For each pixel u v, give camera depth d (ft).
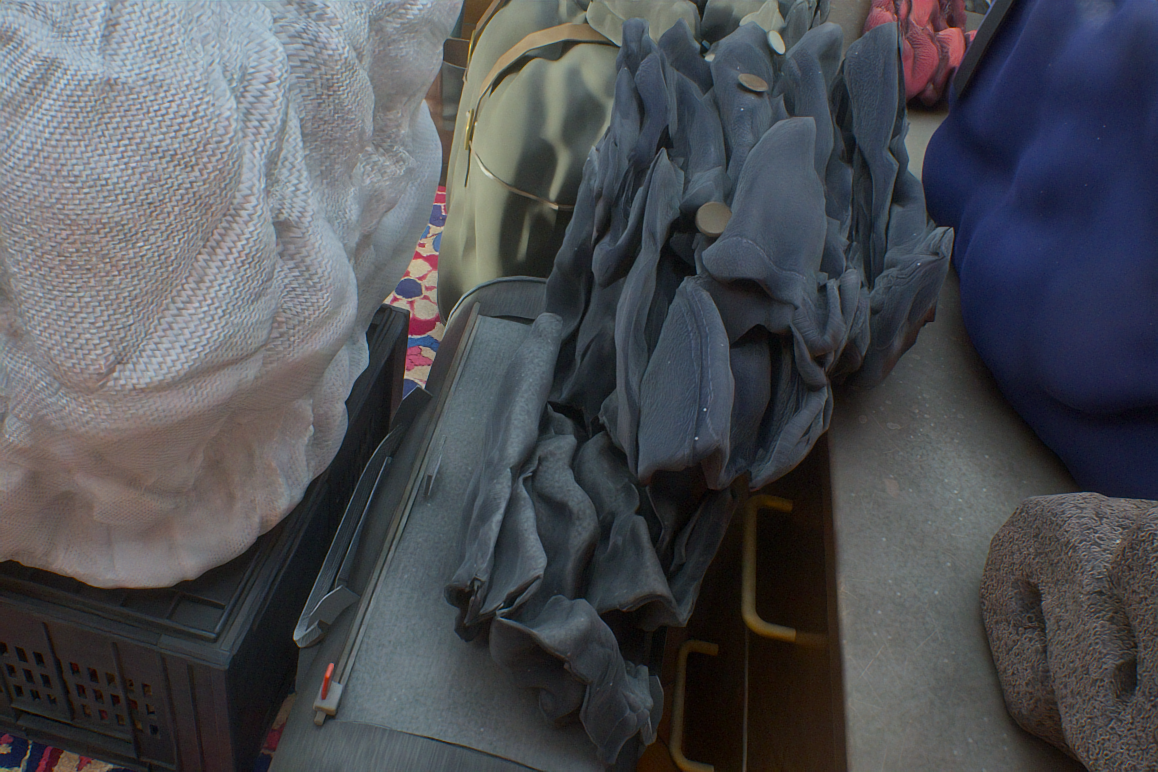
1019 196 1.991
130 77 1.334
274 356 1.873
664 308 2.019
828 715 1.755
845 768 1.514
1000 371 1.999
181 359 1.569
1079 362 1.773
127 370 1.544
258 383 1.903
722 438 1.606
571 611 1.985
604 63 3.053
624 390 1.807
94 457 1.734
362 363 2.773
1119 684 1.305
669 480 2.283
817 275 1.826
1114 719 1.276
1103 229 1.750
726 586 2.768
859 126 2.225
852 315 1.752
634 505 2.270
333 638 2.289
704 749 2.595
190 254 1.536
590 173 2.594
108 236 1.409
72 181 1.346
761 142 1.928
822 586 1.948
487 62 3.376
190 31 1.407
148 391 1.569
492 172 3.161
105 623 2.264
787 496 2.350
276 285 1.788
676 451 1.627
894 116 2.194
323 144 1.896
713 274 1.769
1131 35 1.728
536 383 2.239
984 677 1.652
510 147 3.091
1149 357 1.696
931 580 1.774
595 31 3.128
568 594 2.075
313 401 2.309
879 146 2.160
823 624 1.891
